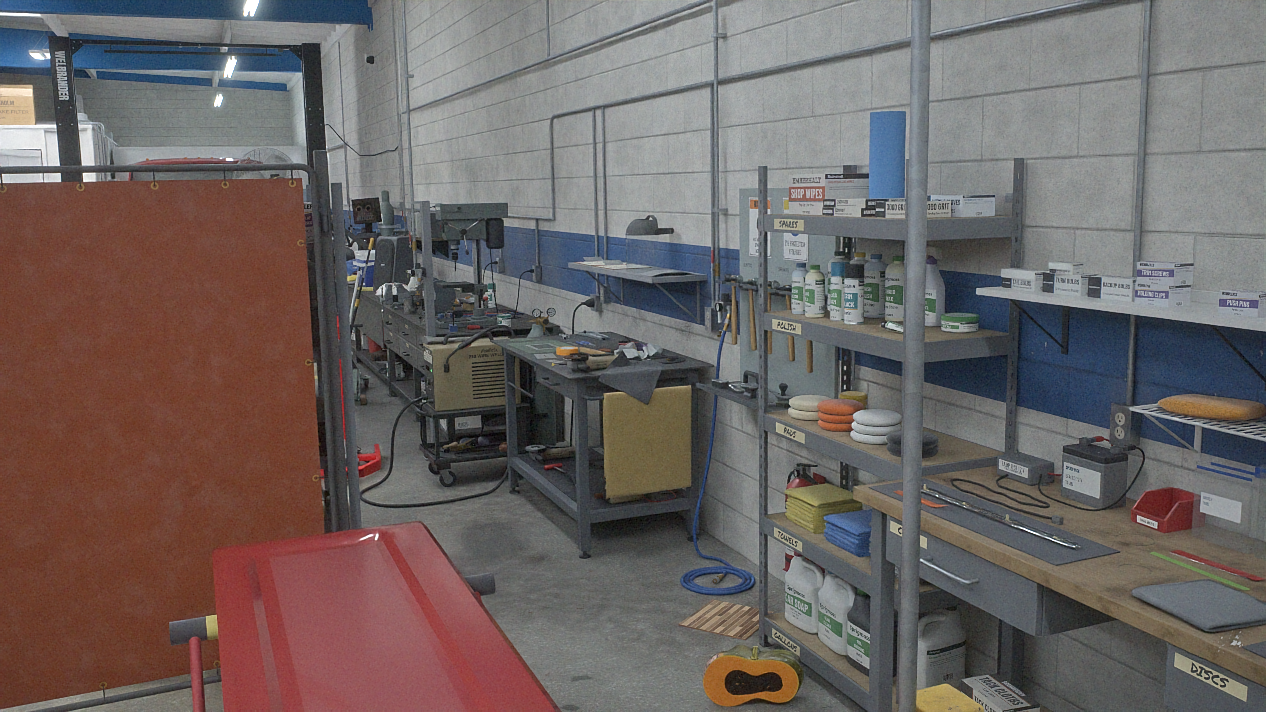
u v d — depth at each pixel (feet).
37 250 10.011
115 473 10.537
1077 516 9.196
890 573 10.168
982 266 11.390
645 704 12.214
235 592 7.900
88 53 58.521
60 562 10.422
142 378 10.536
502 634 7.115
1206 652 6.685
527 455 20.741
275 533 11.273
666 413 16.813
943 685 3.696
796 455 15.272
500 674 6.493
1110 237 9.771
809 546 12.438
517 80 26.444
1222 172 8.658
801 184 12.532
